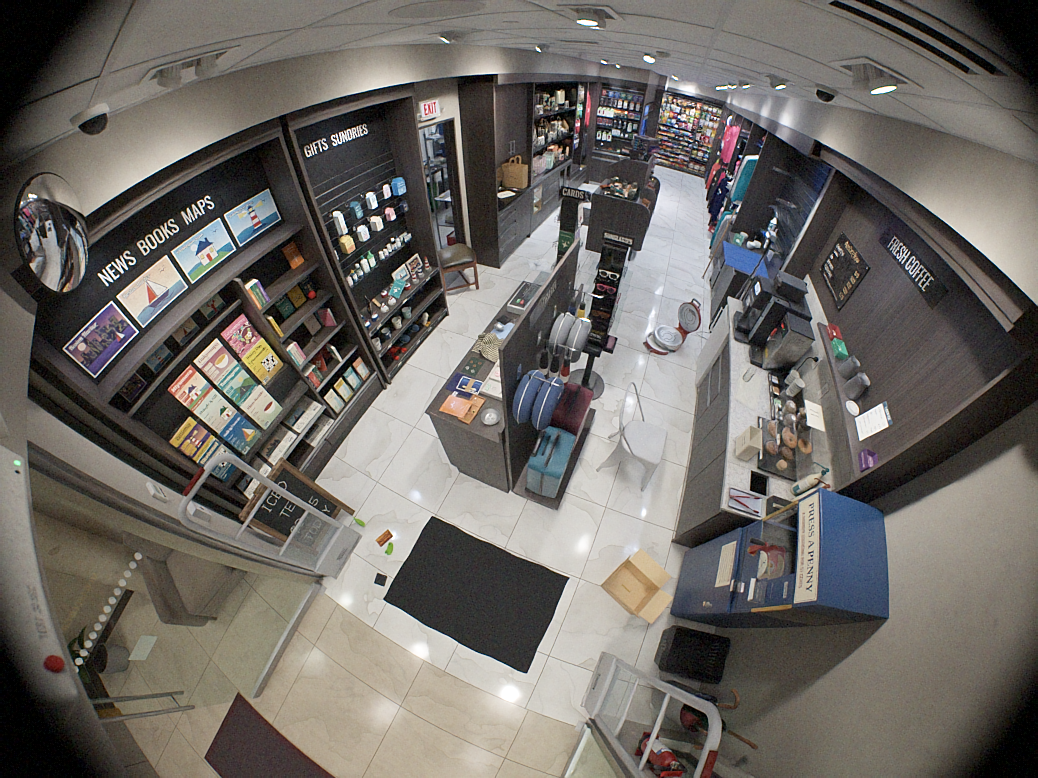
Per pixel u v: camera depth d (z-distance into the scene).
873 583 0.790
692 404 3.166
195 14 0.208
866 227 1.457
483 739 1.464
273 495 1.721
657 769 0.733
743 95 4.065
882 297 1.276
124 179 0.576
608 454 2.823
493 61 2.279
